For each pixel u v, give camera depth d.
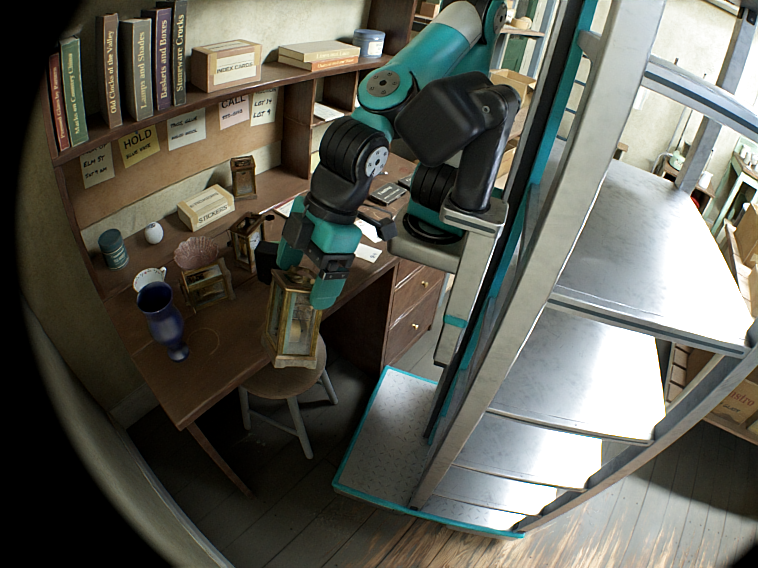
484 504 0.855
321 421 1.329
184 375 0.607
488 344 0.500
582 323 0.761
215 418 1.185
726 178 3.114
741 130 0.276
